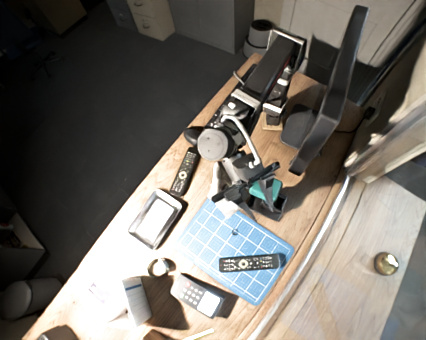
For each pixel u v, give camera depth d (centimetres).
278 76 47.7
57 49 283.2
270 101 73.7
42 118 233.0
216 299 64.8
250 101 43.8
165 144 203.1
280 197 73.5
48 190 196.7
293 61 52.5
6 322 128.6
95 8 316.5
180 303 68.8
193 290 67.5
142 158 200.0
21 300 125.5
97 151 207.2
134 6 226.8
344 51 48.6
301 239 73.3
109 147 207.5
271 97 71.6
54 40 293.9
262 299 67.0
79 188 194.5
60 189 195.9
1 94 259.9
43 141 219.8
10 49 221.2
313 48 186.2
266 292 67.7
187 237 76.7
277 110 74.5
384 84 76.4
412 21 120.8
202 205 80.4
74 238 177.4
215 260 73.1
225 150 40.7
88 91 239.4
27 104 245.8
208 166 86.1
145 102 223.5
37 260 161.1
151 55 250.6
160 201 82.1
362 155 66.9
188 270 72.9
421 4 112.8
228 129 43.3
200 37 244.0
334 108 42.4
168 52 249.6
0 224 161.9
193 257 74.0
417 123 41.8
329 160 82.9
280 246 72.9
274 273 69.8
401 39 131.1
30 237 168.3
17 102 249.8
